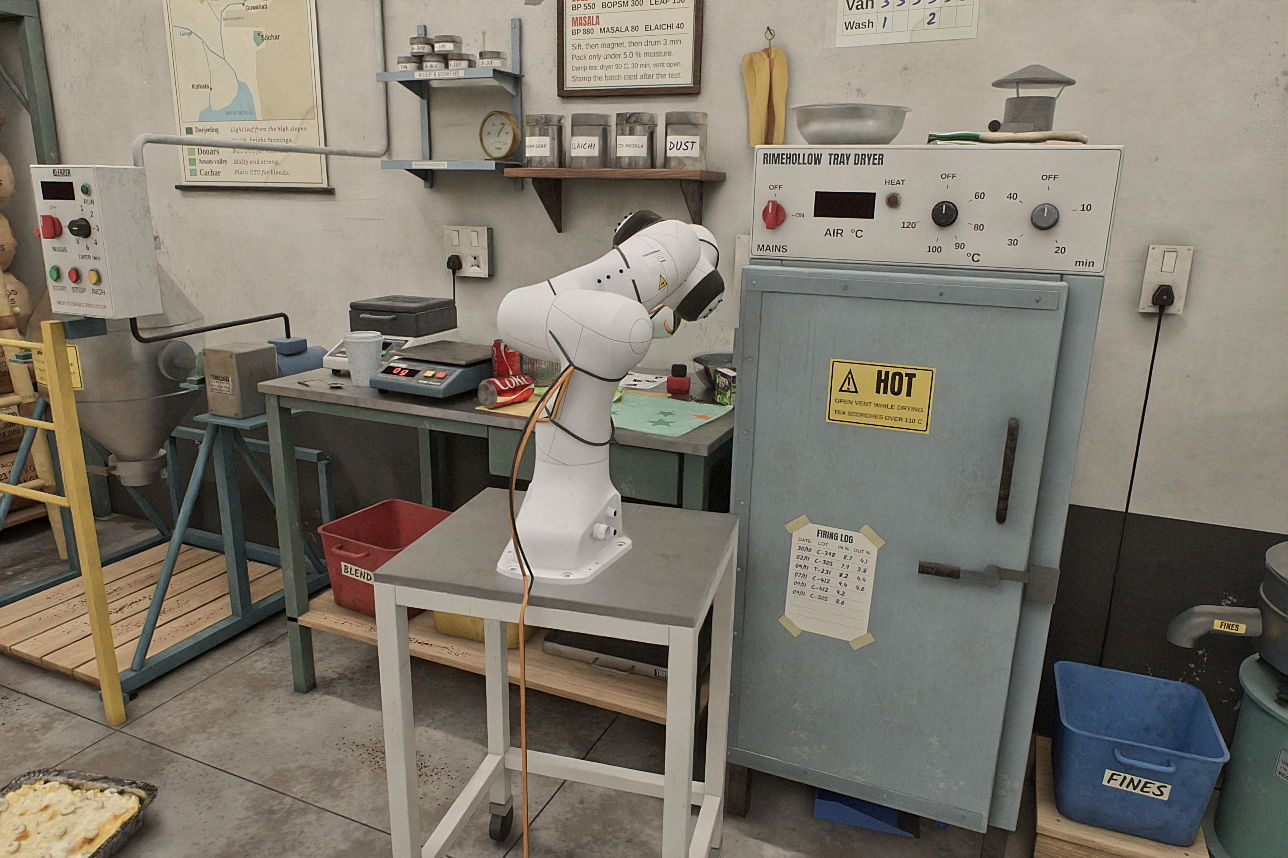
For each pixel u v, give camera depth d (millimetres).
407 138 2447
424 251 2514
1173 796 1585
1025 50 1793
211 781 1881
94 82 2890
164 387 2344
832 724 1603
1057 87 1669
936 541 1444
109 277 1703
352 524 2274
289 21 2504
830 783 1631
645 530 1376
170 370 2337
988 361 1345
